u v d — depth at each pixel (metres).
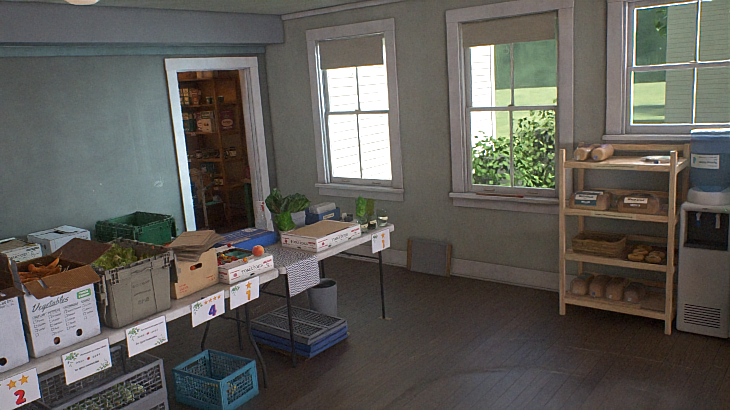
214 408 3.537
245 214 8.926
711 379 3.549
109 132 5.324
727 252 3.903
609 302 4.449
